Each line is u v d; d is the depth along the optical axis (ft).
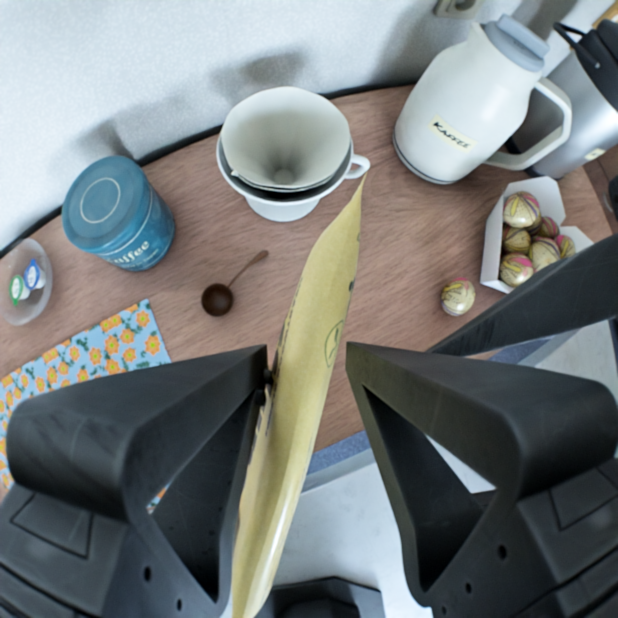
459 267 1.434
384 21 1.032
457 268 1.432
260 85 1.246
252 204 1.346
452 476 0.200
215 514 0.176
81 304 1.235
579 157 1.196
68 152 1.002
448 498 0.185
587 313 0.194
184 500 0.183
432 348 0.300
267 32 0.934
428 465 0.210
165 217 1.170
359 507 1.169
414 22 1.065
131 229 0.935
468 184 1.491
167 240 1.242
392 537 1.166
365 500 1.174
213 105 1.247
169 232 1.238
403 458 0.217
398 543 1.165
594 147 1.064
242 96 1.273
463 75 0.853
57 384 1.176
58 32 0.467
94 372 1.209
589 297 0.193
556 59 1.491
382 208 1.421
